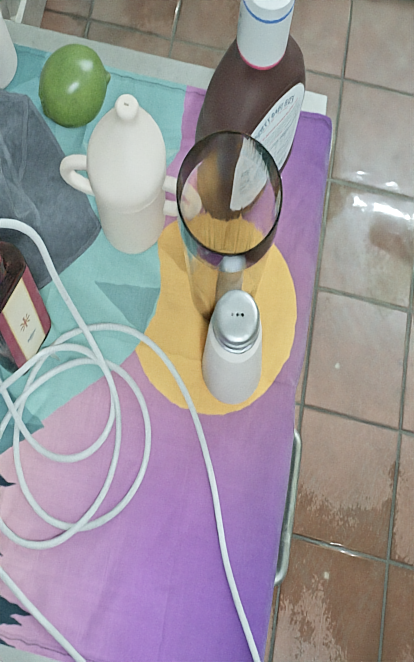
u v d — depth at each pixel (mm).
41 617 673
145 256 772
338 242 1663
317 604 1461
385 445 1545
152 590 686
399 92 1767
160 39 1796
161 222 756
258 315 640
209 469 710
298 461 820
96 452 718
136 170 678
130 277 765
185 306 758
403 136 1734
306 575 1475
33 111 812
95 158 684
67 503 705
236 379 682
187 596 685
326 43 1797
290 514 805
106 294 760
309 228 781
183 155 802
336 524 1502
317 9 1822
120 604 682
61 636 670
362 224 1675
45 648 672
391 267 1649
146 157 680
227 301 641
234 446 721
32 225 762
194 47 1790
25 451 718
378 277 1643
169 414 729
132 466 715
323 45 1795
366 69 1779
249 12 578
